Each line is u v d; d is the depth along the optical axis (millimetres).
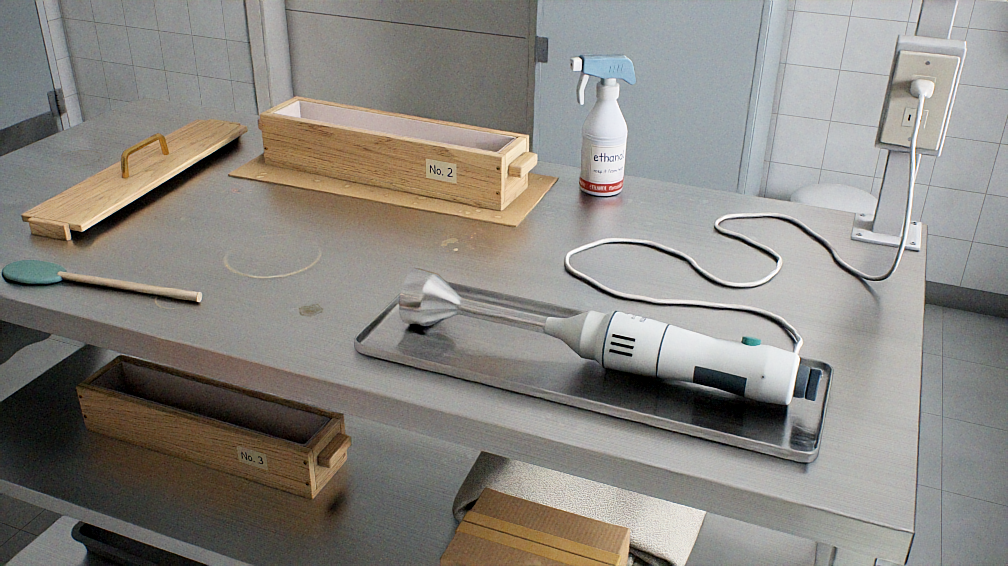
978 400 2477
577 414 969
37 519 2045
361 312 1138
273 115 1485
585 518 1196
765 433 941
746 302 1173
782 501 865
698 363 974
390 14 3312
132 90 3730
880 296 1191
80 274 1188
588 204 1421
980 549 2009
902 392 1011
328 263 1245
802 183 2895
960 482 2195
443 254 1273
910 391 1013
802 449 920
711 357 972
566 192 1459
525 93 3102
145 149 1526
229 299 1160
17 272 1194
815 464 906
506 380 995
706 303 1159
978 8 2509
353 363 1043
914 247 1302
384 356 1044
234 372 1065
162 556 1721
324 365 1039
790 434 940
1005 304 2825
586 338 1011
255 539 1309
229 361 1060
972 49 2558
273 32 3412
